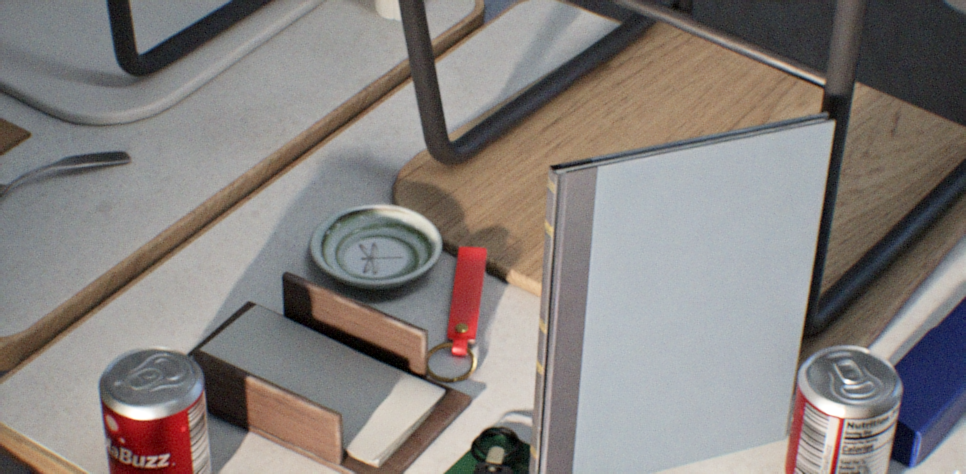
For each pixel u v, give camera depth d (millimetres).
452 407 1449
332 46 1820
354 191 1655
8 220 1617
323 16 1859
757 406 1408
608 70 1777
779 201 1307
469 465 1410
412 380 1456
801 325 1379
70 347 1500
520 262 1569
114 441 1343
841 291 1515
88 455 1413
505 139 1694
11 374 1477
